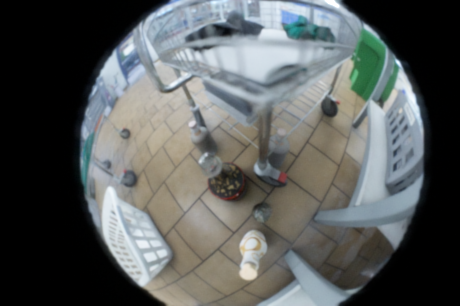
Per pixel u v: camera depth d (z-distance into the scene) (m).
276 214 0.420
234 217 0.423
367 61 0.408
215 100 0.389
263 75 0.123
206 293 0.237
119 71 1.039
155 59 2.025
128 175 0.430
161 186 0.484
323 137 0.555
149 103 0.847
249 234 0.320
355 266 0.221
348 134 0.558
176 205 0.445
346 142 0.536
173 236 0.378
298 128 0.584
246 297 0.239
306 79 0.101
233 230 0.401
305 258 0.324
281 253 0.348
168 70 1.231
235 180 0.352
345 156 0.501
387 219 0.075
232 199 0.366
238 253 0.357
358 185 0.240
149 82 1.188
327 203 0.417
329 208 0.407
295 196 0.445
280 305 0.091
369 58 0.363
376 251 0.204
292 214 0.415
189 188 0.479
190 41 0.203
